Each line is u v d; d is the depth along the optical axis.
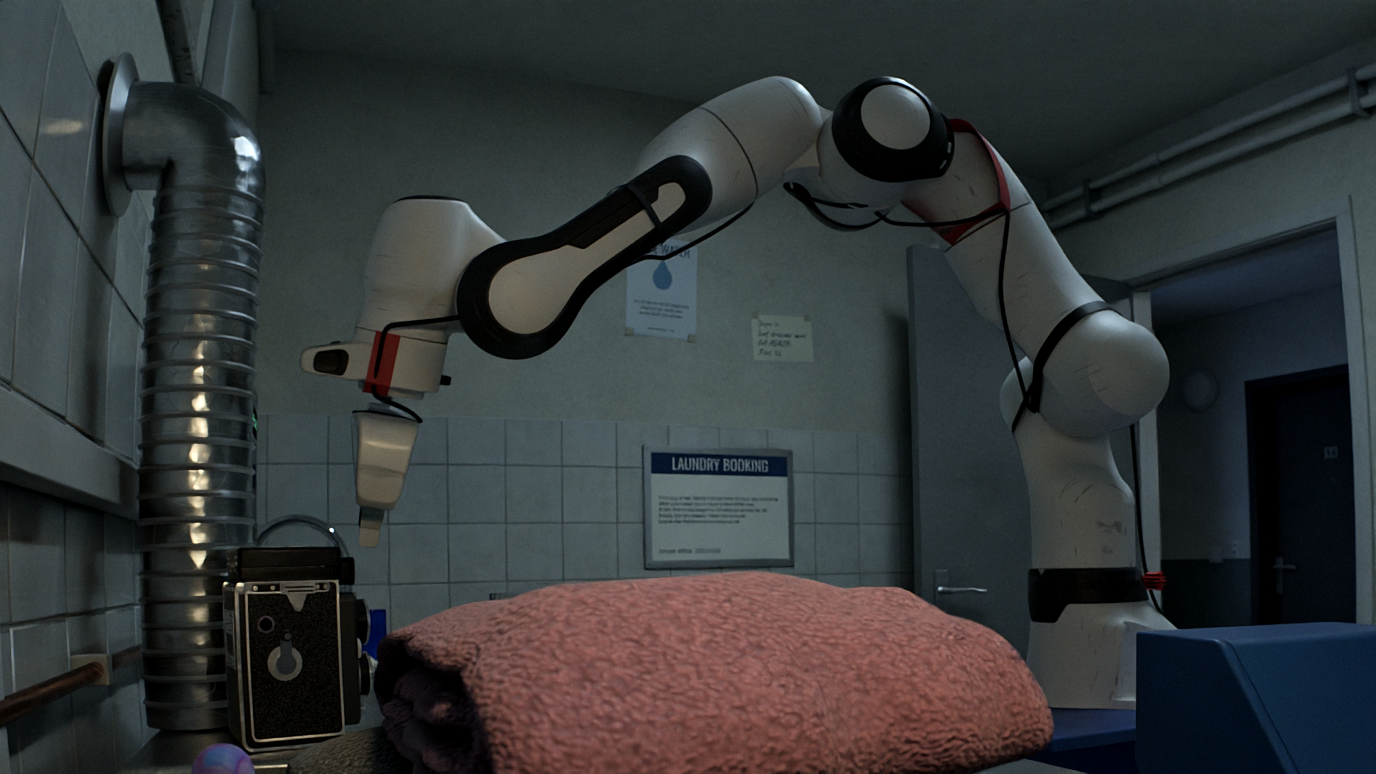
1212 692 0.319
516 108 2.489
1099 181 3.072
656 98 2.681
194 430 0.720
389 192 2.338
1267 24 2.192
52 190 0.556
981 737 0.249
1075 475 0.987
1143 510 3.130
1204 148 2.741
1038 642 1.000
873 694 0.240
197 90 0.716
